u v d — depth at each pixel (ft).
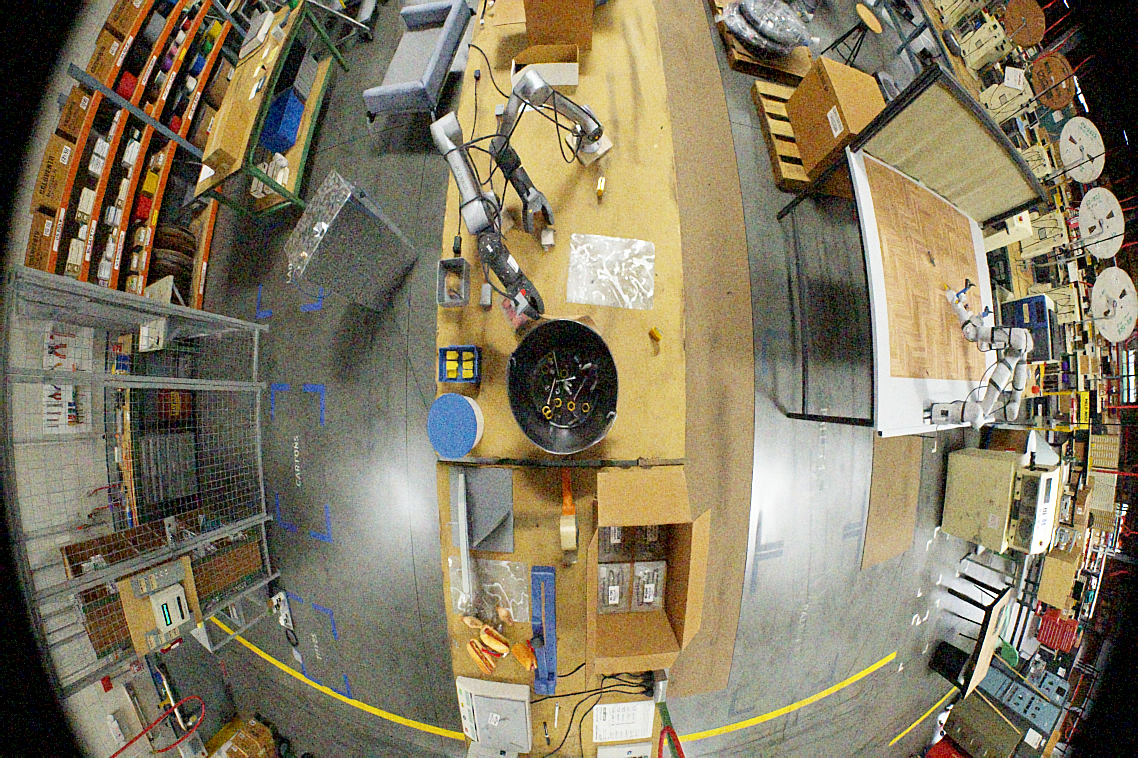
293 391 6.778
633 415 3.855
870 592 6.548
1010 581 6.342
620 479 3.291
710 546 6.630
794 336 6.792
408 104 5.868
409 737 6.450
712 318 6.790
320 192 4.142
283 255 6.903
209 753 3.949
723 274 6.822
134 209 3.660
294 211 6.945
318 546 6.646
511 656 3.754
